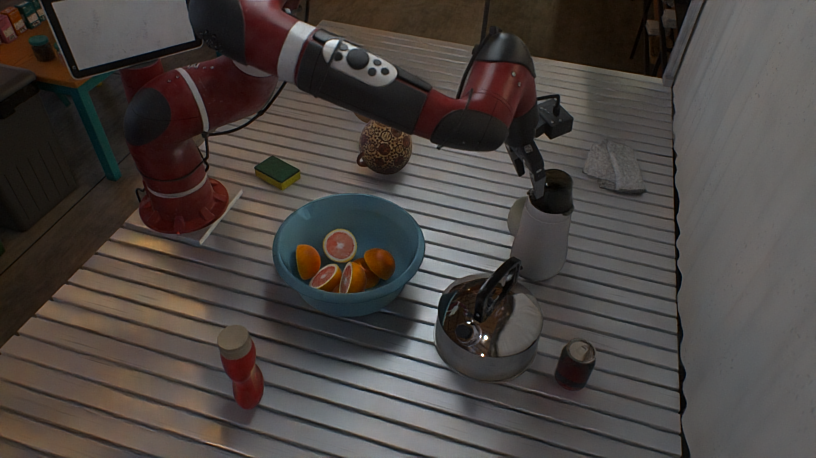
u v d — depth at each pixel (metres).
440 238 1.429
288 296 1.281
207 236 1.399
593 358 1.078
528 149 1.036
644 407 1.122
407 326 1.236
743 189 1.077
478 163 1.649
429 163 1.641
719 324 1.061
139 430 1.051
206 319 1.230
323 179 1.585
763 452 0.779
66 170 2.684
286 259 1.229
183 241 1.392
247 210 1.474
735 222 1.086
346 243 1.338
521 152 1.047
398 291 1.230
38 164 2.525
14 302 2.290
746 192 1.059
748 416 0.839
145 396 1.104
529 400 1.123
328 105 1.832
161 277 1.307
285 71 0.832
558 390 1.141
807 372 0.710
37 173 2.533
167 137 1.186
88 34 1.076
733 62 1.349
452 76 1.990
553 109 1.037
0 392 1.095
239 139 1.686
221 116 1.207
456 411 1.100
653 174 1.643
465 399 1.119
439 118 0.827
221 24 0.812
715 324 1.079
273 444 1.041
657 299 1.316
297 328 1.236
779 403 0.759
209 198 1.424
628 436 1.079
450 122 0.825
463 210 1.513
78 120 3.170
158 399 1.097
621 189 1.564
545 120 1.039
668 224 1.497
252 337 1.201
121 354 1.162
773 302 0.848
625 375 1.175
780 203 0.909
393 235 1.342
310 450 1.048
